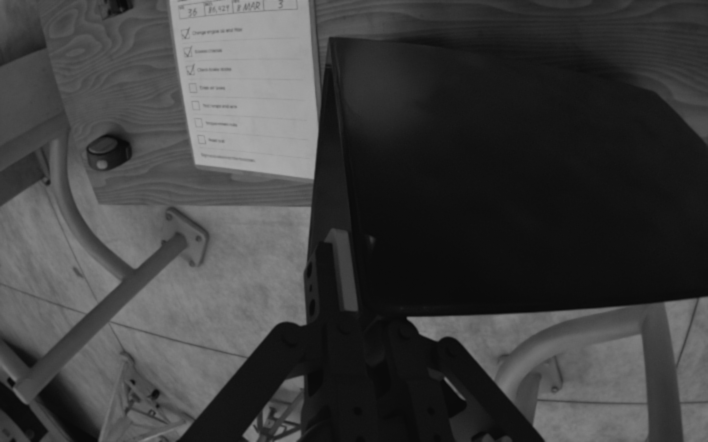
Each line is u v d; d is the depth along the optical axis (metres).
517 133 0.261
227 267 2.094
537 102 0.299
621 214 0.216
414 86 0.287
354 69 0.295
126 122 0.733
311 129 0.602
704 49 0.366
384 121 0.249
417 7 0.478
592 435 1.785
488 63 0.338
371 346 0.164
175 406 3.176
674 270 0.189
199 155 0.698
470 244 0.187
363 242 0.181
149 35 0.627
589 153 0.258
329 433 0.125
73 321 3.237
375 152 0.227
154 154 0.742
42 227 2.717
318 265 0.170
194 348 2.588
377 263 0.174
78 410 4.667
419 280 0.170
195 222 2.030
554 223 0.203
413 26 0.491
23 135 1.371
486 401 0.150
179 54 0.620
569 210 0.212
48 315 3.462
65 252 2.723
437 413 0.135
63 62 0.727
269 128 0.626
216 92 0.629
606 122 0.296
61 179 1.677
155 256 1.907
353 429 0.122
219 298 2.236
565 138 0.266
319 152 0.416
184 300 2.373
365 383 0.133
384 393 0.161
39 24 1.832
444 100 0.278
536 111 0.287
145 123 0.716
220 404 0.117
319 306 0.158
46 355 1.386
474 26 0.465
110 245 2.425
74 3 0.650
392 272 0.171
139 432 3.955
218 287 2.195
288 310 2.077
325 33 0.533
